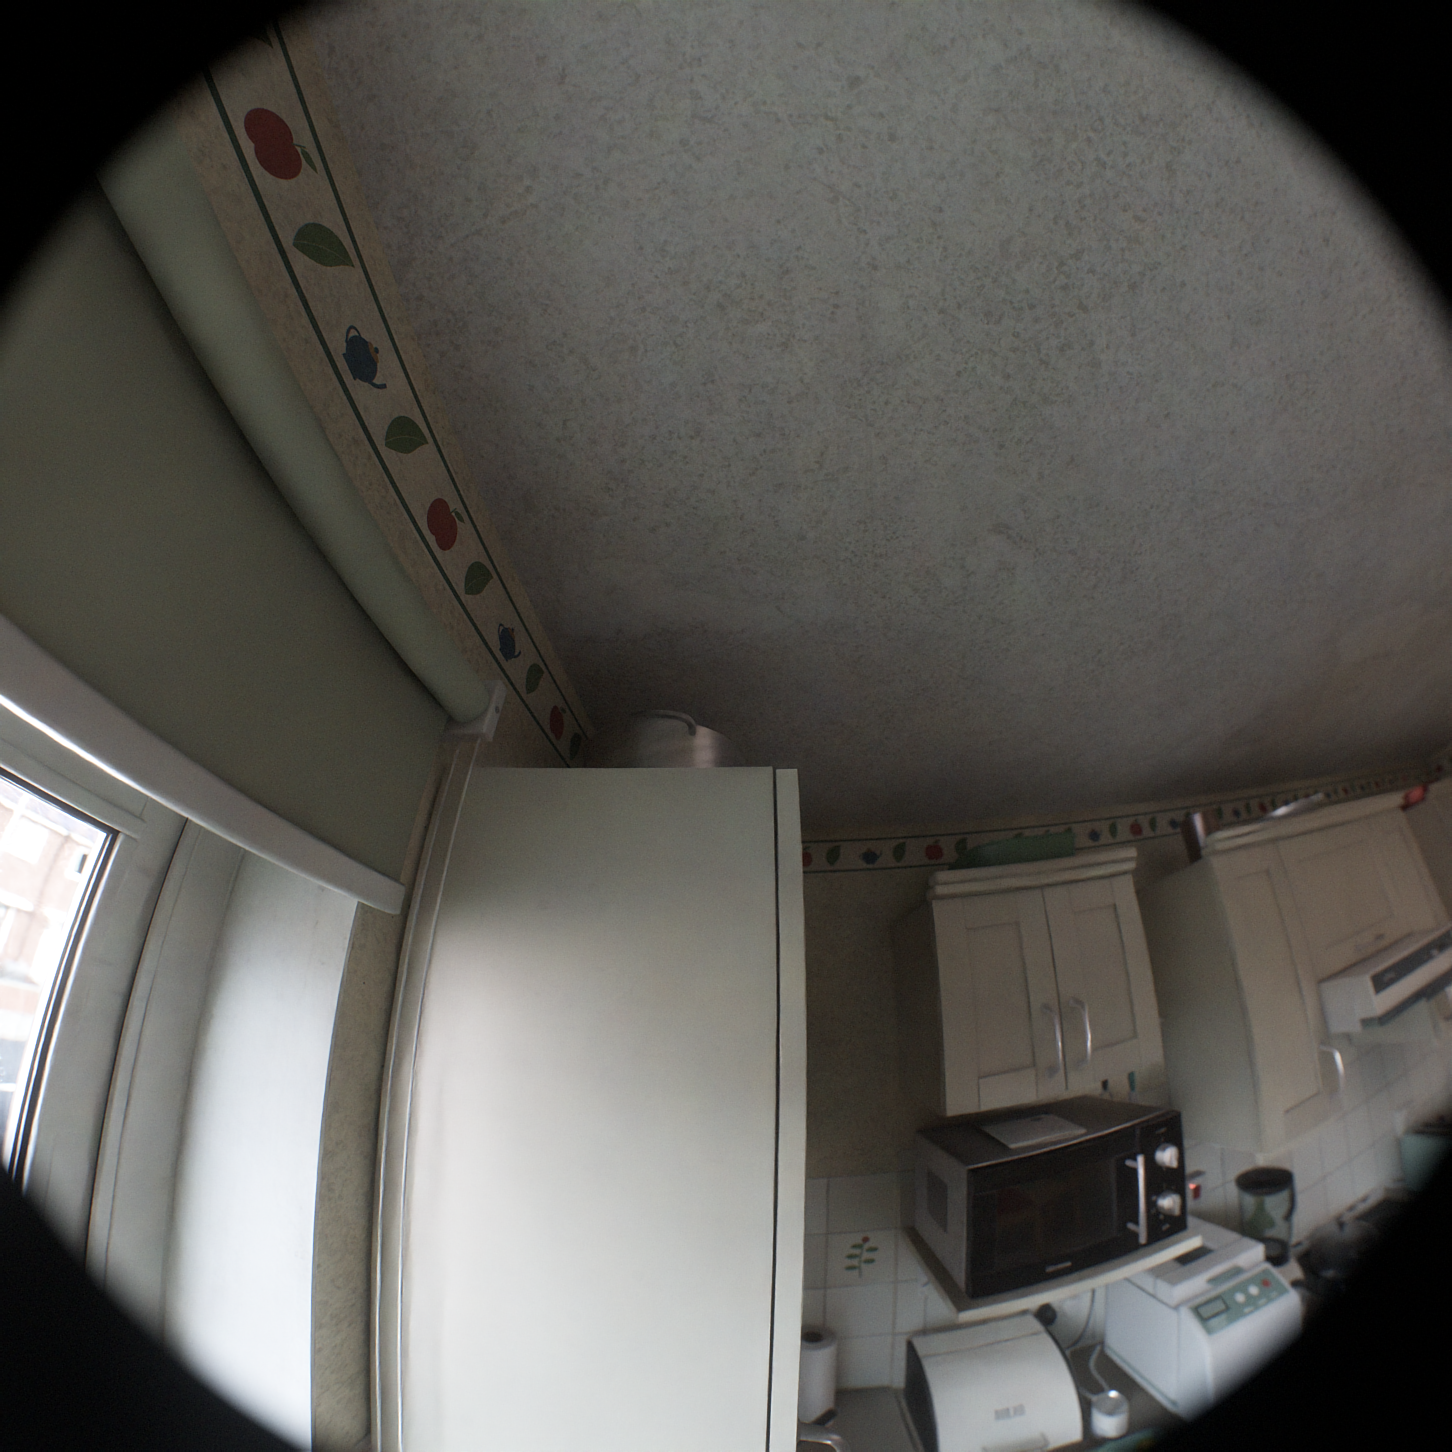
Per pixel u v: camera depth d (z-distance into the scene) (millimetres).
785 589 596
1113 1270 350
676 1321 168
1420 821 716
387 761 321
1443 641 443
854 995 1040
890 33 118
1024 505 458
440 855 367
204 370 128
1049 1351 365
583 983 308
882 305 303
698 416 407
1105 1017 668
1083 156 158
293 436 175
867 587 586
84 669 99
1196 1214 525
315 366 214
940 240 247
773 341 341
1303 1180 454
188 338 108
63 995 131
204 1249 121
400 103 137
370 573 261
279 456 176
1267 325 206
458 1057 275
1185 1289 316
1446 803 644
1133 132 129
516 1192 221
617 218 247
